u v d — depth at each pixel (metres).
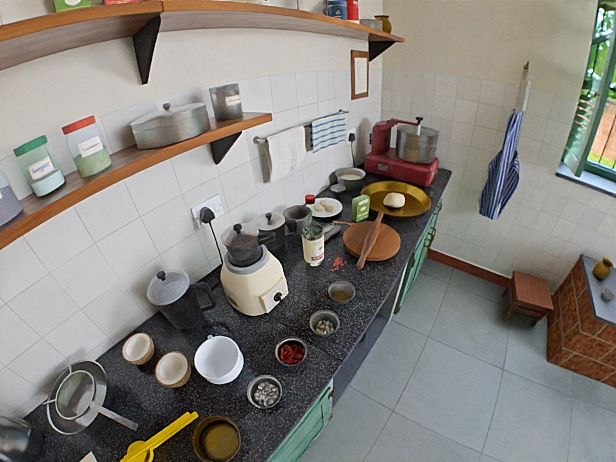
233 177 0.872
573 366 1.002
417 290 1.807
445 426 1.000
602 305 0.843
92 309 0.563
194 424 0.471
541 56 0.879
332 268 0.900
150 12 0.318
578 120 0.955
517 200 1.377
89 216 0.509
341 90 1.226
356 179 1.311
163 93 0.565
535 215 1.330
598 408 0.767
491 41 1.013
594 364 0.890
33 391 0.410
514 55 0.975
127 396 0.508
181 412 0.493
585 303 0.965
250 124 0.616
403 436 1.001
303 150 1.050
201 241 0.844
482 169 1.448
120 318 0.647
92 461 0.343
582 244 1.158
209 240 0.873
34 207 0.300
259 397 0.521
